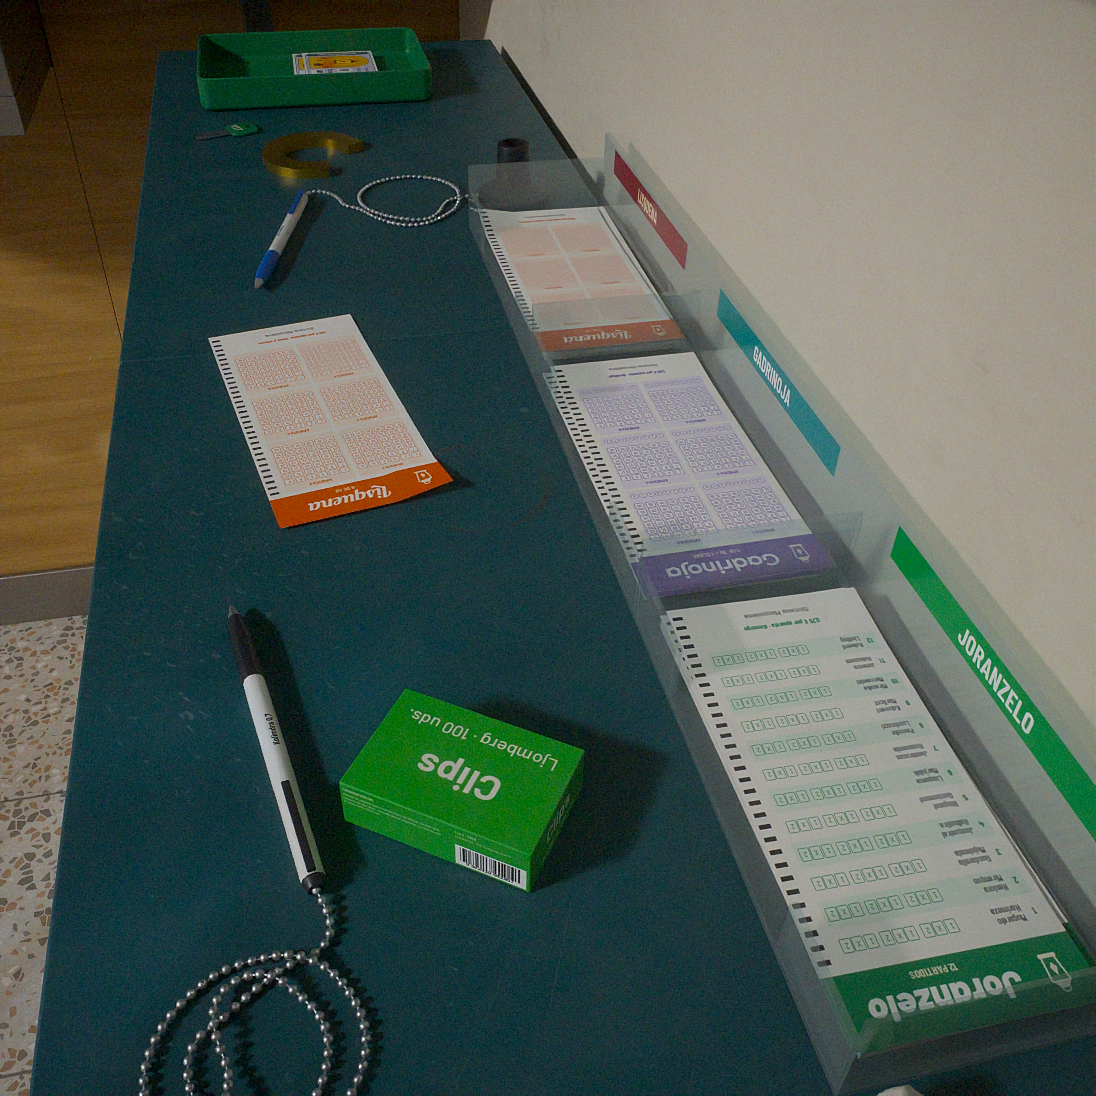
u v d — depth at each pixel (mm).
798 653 444
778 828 379
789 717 418
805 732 413
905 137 426
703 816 393
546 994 340
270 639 454
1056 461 363
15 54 1122
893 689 431
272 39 1029
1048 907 358
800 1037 332
